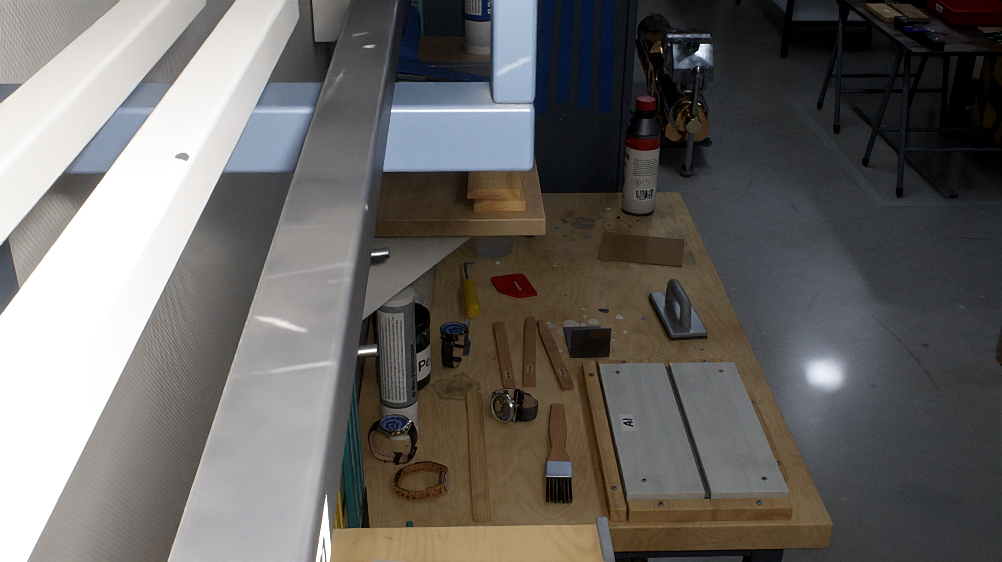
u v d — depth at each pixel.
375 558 0.739
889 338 3.508
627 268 1.941
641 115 2.058
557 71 2.175
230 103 0.265
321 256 0.187
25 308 0.170
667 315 1.768
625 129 2.238
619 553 1.407
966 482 2.858
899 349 3.448
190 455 0.604
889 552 2.619
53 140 0.250
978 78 5.441
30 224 0.382
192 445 0.608
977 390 3.244
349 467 1.054
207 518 0.126
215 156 0.248
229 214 0.712
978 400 3.197
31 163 0.237
